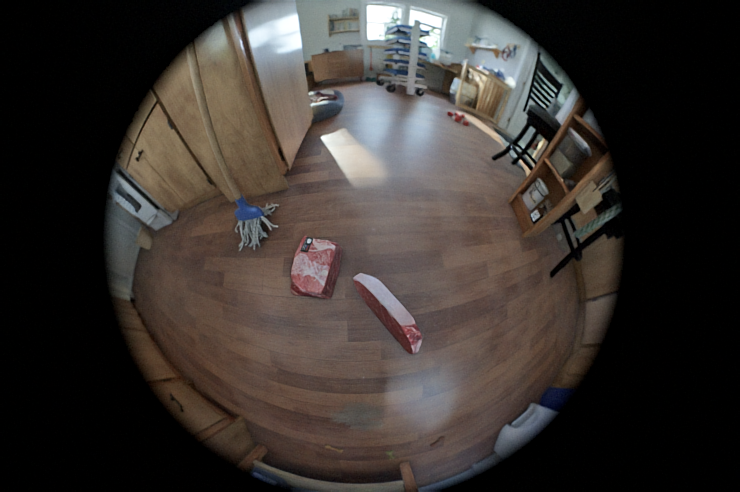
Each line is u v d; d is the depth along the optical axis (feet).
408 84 3.919
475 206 1.917
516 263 1.526
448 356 1.149
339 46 3.732
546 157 0.812
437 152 2.423
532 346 0.889
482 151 2.673
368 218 1.819
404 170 2.161
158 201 1.107
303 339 1.273
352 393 1.016
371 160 2.252
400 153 2.346
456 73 4.039
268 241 1.713
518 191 1.648
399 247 1.672
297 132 1.883
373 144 2.454
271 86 0.848
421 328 1.317
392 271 1.568
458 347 1.180
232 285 1.460
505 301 1.325
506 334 1.125
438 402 0.872
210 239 1.736
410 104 3.725
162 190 0.993
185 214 2.062
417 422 0.751
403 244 1.685
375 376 1.113
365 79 6.331
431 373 1.082
